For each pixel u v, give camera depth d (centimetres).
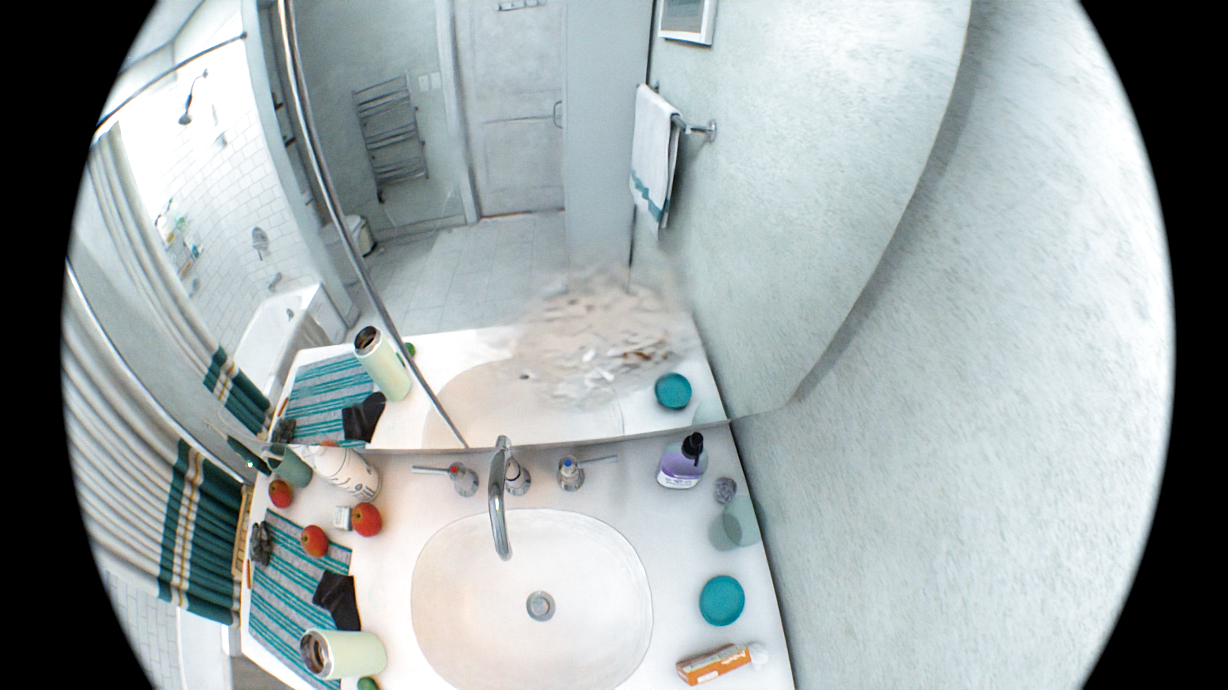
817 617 33.9
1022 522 8.6
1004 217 11.1
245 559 30.3
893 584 22.0
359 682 25.6
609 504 54.6
